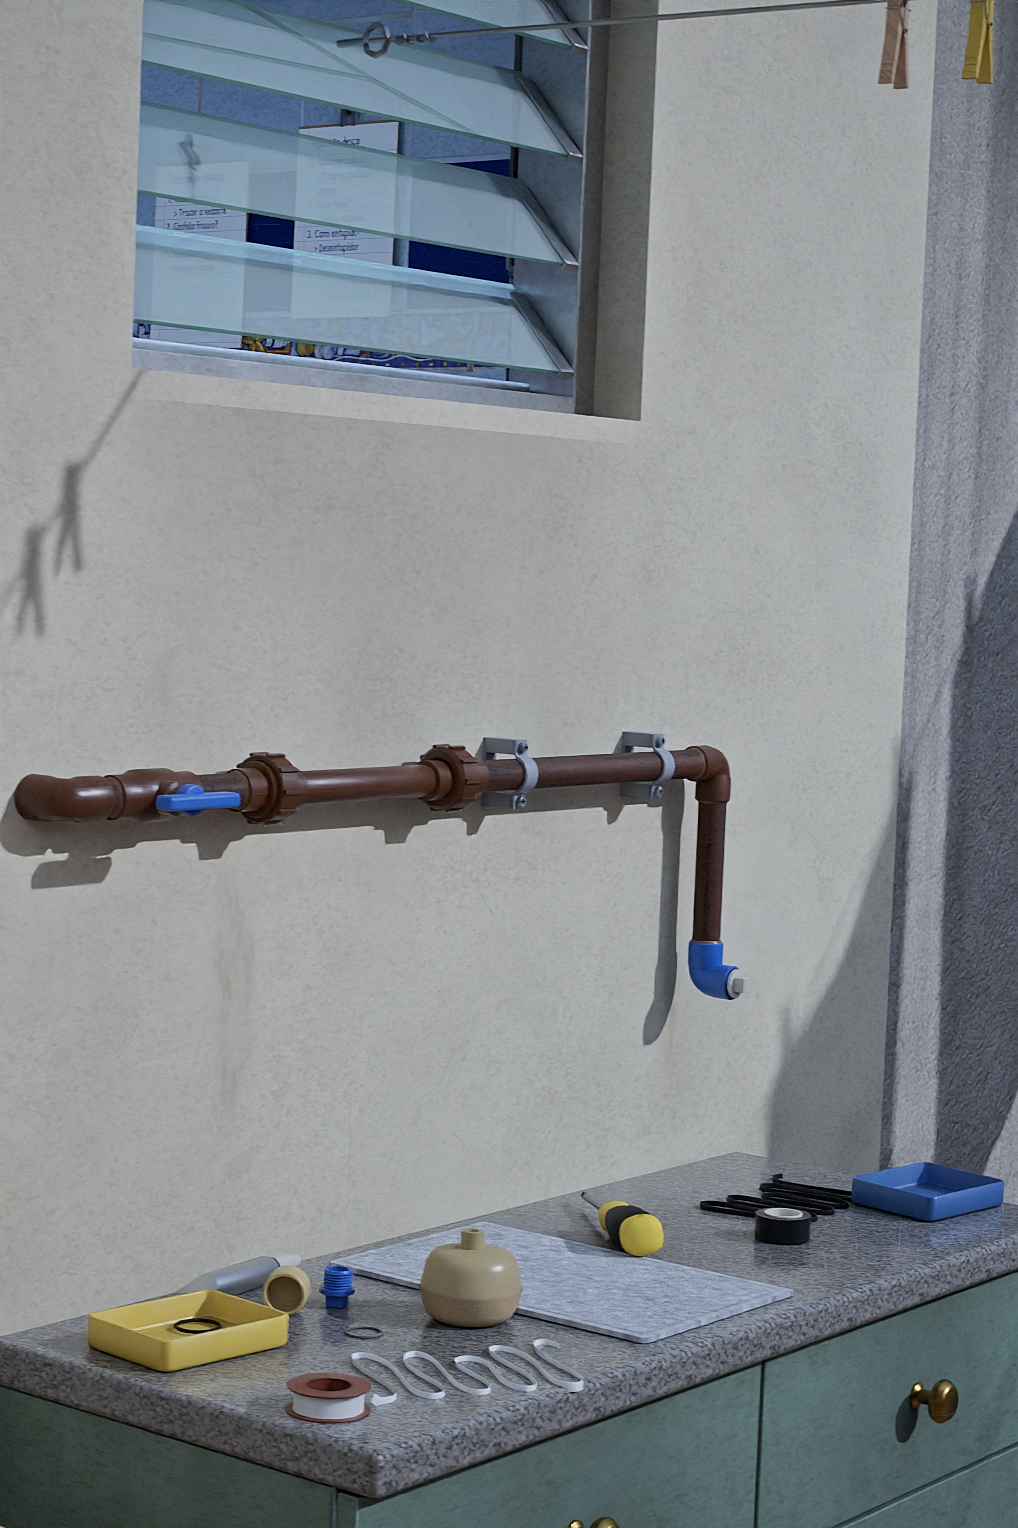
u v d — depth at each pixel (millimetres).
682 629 2517
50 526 1924
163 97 3206
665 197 2449
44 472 1916
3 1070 1927
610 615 2432
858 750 2767
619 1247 2250
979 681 2945
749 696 2610
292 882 2140
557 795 2392
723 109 2508
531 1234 2261
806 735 2691
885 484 2770
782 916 2681
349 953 2198
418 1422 1778
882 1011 2840
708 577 2543
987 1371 2362
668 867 2528
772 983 2676
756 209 2560
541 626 2357
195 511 2031
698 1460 2028
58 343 1917
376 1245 2224
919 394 2808
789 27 2580
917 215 2780
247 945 2107
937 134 2798
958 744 2921
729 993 2504
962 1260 2273
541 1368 1897
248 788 2032
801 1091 2731
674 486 2492
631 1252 2197
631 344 2449
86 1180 1995
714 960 2517
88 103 1922
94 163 1930
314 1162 2184
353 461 2159
